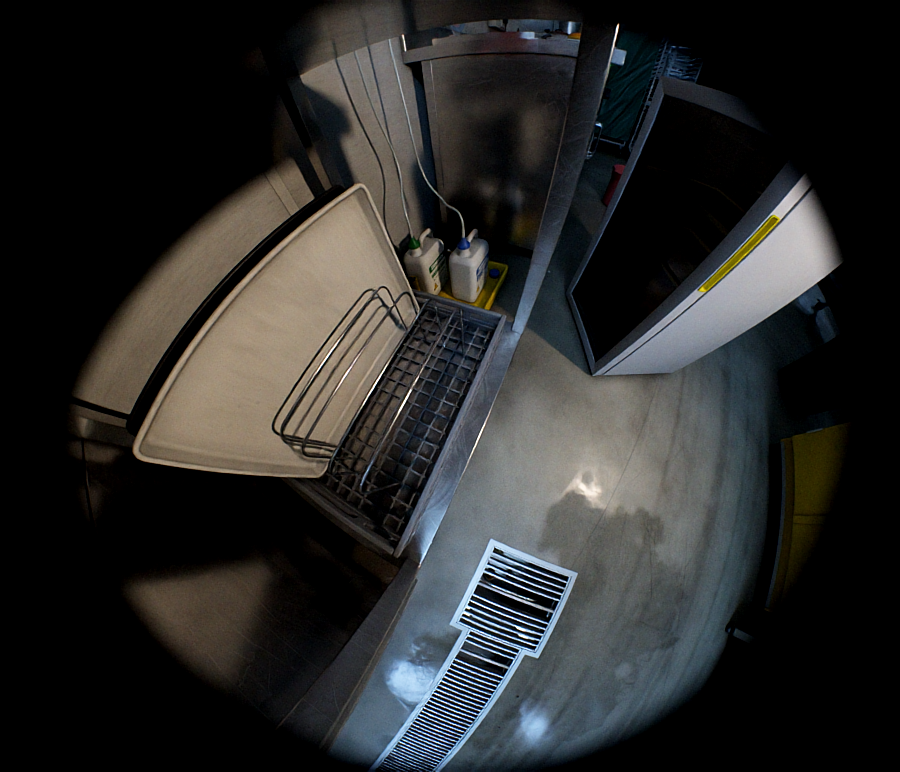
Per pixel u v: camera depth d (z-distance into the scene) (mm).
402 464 490
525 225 847
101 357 169
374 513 458
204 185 236
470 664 437
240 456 303
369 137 497
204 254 300
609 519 592
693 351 581
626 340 583
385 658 447
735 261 247
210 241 300
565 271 1064
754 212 174
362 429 546
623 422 721
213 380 241
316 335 396
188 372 206
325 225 326
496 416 771
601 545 561
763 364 747
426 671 427
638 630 415
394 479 477
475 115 528
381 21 95
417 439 527
